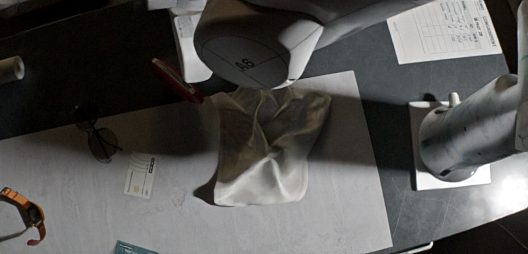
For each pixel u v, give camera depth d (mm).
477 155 625
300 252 766
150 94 838
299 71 352
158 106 829
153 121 823
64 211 784
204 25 332
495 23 2009
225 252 767
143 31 869
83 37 869
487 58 852
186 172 800
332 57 852
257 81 377
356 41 859
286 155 793
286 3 295
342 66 847
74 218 781
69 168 803
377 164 803
